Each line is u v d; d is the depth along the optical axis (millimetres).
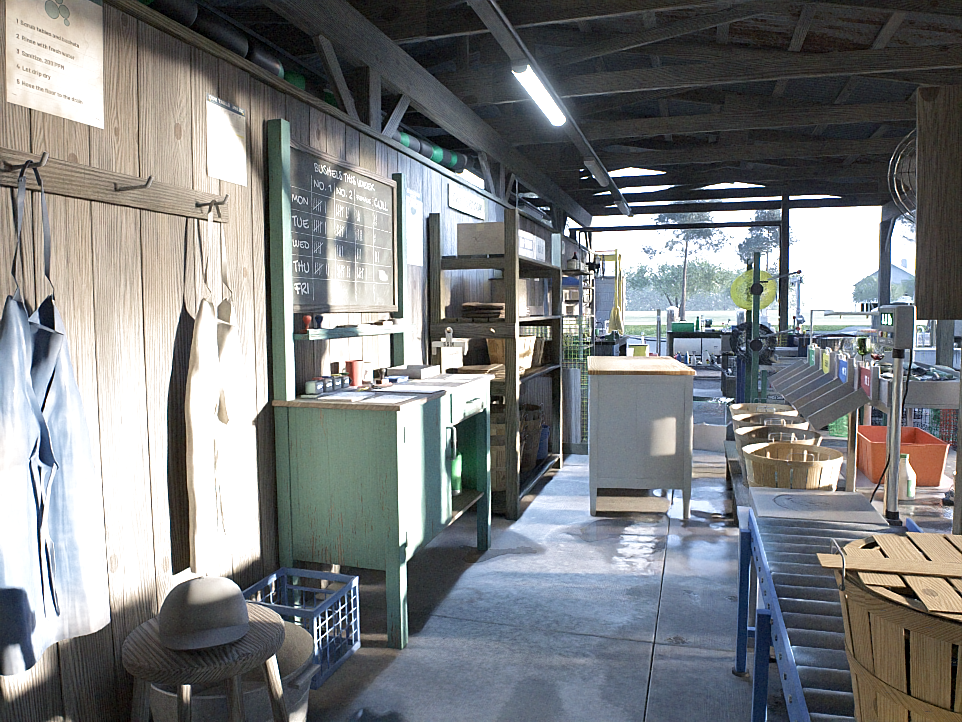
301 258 2832
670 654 2533
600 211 11117
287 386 2671
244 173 2508
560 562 3496
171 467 2175
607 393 4209
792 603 1721
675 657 2510
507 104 6239
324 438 2638
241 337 2516
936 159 2708
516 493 4187
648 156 7142
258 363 2617
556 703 2224
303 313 2916
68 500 1701
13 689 1635
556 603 3003
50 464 1671
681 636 2673
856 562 1140
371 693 2291
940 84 5210
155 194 2064
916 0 4125
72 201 1801
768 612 1707
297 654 2173
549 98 4576
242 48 2687
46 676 1727
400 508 2571
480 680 2372
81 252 1834
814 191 9013
